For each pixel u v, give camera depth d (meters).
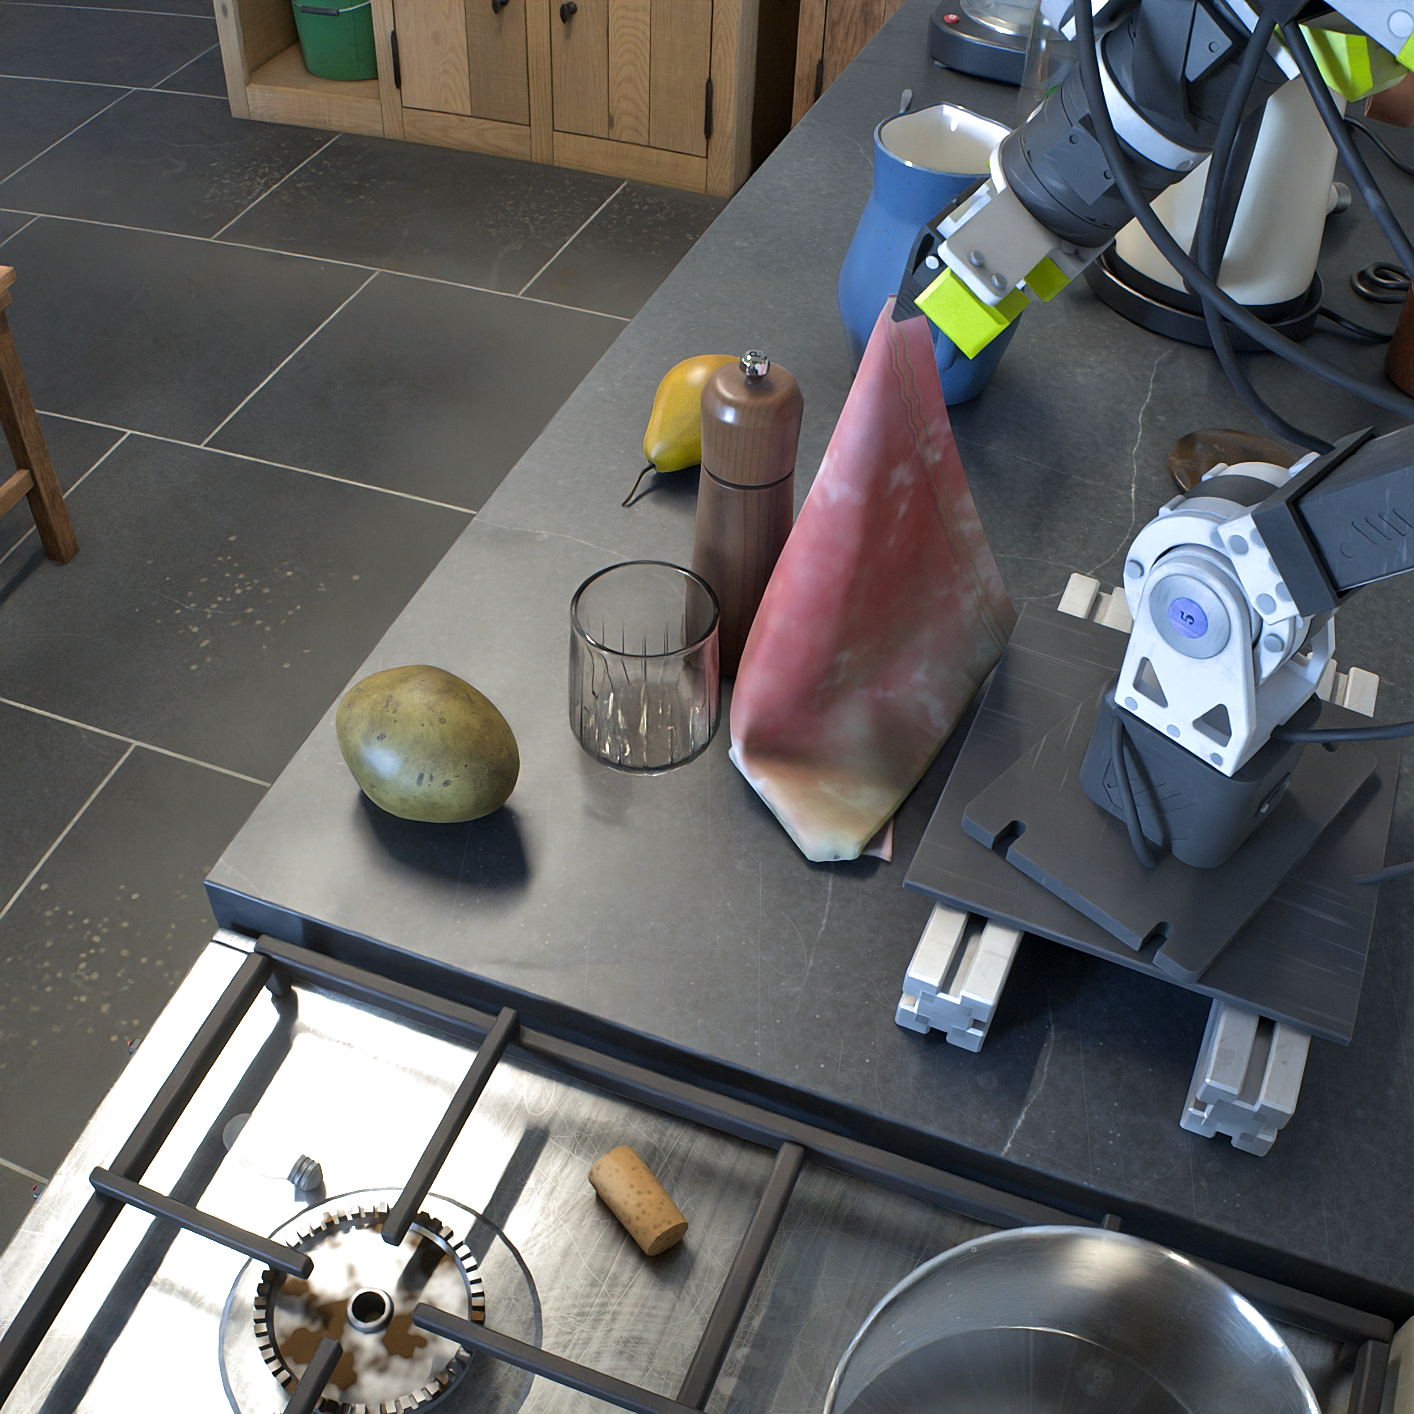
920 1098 0.662
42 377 2.490
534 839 0.737
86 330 2.577
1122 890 0.661
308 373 2.492
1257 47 0.426
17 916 1.822
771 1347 0.635
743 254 1.060
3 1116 1.662
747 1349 0.634
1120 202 0.510
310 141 3.015
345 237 2.767
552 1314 0.640
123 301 2.634
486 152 2.973
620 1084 0.664
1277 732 0.631
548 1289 0.647
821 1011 0.686
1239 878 0.667
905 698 0.781
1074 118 0.492
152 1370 0.617
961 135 0.879
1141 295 1.012
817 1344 0.636
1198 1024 0.689
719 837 0.741
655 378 0.962
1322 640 0.629
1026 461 0.926
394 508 2.282
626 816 0.747
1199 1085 0.637
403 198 2.861
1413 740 0.801
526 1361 0.577
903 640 0.766
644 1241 0.644
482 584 0.841
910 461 0.679
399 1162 0.678
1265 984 0.646
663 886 0.723
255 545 2.227
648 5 2.602
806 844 0.727
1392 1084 0.673
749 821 0.748
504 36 2.745
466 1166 0.679
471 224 2.799
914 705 0.782
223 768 1.970
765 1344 0.636
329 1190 0.669
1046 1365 0.577
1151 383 0.986
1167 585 0.583
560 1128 0.691
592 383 0.957
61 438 2.385
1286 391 0.992
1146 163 0.489
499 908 0.713
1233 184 0.875
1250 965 0.651
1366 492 0.502
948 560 0.744
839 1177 0.682
